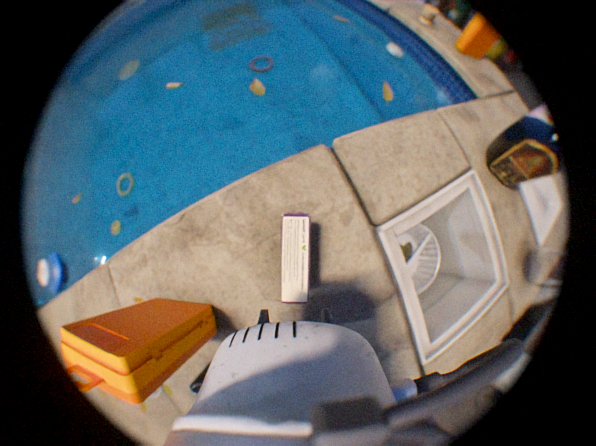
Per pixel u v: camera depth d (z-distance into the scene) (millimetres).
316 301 240
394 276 245
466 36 263
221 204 263
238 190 264
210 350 232
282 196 261
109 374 67
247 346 59
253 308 241
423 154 265
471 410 805
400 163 263
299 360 50
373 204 256
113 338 93
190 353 153
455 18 1323
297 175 264
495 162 227
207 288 247
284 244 181
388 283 239
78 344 72
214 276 249
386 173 262
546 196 227
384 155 266
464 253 332
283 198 261
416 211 252
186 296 246
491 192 250
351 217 254
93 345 73
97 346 74
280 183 264
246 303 243
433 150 265
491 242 250
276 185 263
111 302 246
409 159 264
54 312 242
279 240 253
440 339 231
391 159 264
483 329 212
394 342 225
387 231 263
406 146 267
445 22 348
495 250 246
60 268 367
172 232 260
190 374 224
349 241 250
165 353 113
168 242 258
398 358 219
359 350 58
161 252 256
